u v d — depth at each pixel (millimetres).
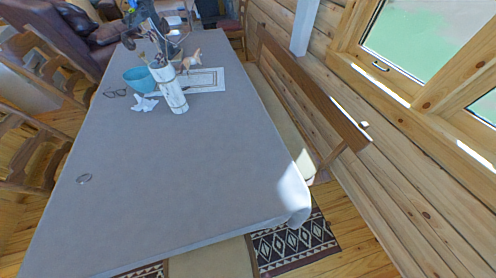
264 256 1161
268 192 657
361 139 731
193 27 3731
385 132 951
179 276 701
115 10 3985
